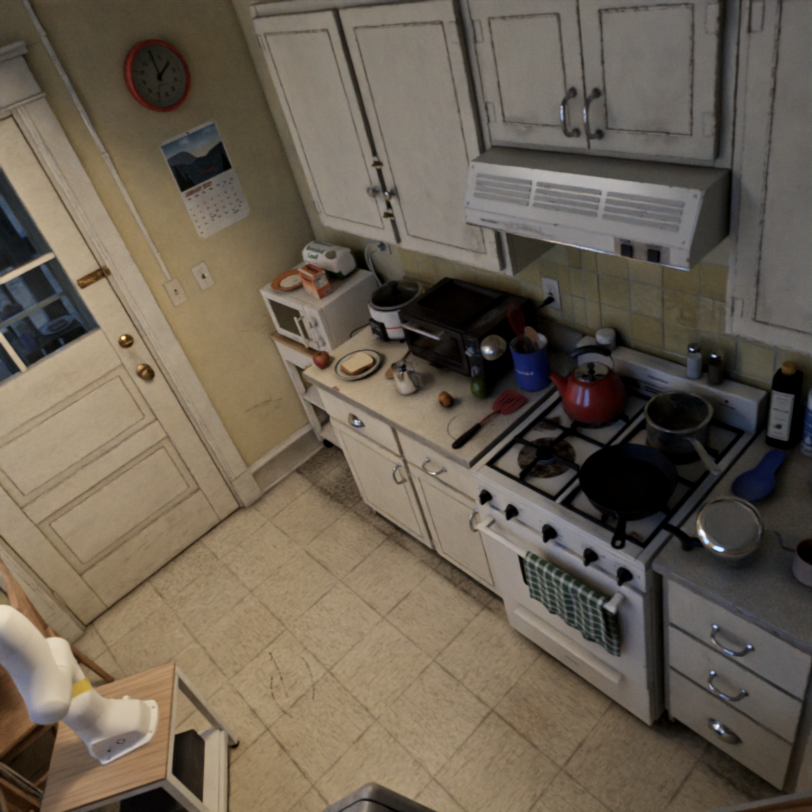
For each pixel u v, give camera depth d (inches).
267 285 123.63
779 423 71.00
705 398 78.25
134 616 125.39
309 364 124.94
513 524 81.58
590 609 73.62
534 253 77.71
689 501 71.16
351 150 83.81
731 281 56.62
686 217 51.10
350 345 110.43
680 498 72.22
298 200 125.80
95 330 109.95
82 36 94.60
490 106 63.56
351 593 117.34
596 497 73.18
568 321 92.09
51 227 100.11
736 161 50.51
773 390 69.10
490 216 65.24
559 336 94.02
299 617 116.13
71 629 122.86
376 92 74.22
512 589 93.38
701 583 63.27
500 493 80.44
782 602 59.99
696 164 52.95
